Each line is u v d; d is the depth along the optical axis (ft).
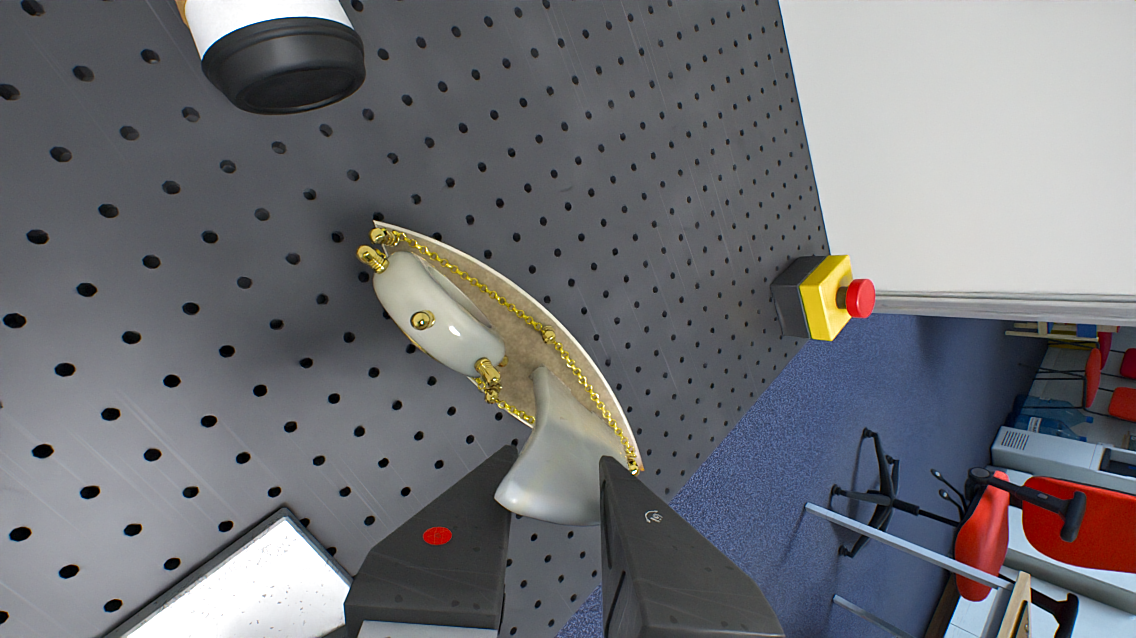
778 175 1.602
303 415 0.817
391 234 0.678
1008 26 1.176
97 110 0.636
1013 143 1.291
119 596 0.695
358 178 0.840
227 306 0.739
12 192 0.598
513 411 0.703
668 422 1.385
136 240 0.670
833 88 1.533
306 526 0.839
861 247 1.759
